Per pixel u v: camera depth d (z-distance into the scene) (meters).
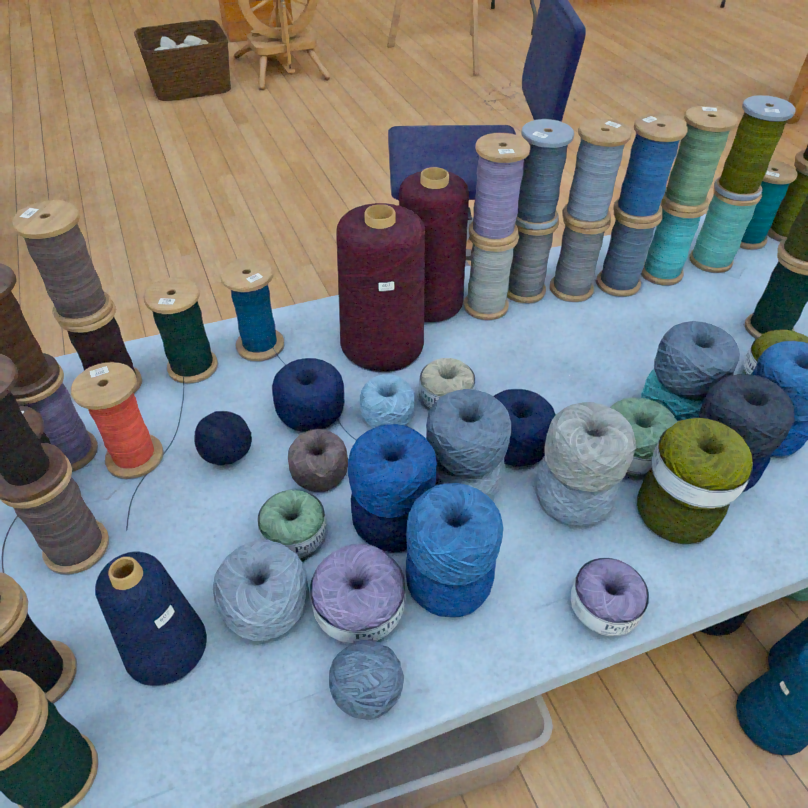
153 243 2.681
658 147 1.056
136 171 3.077
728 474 0.785
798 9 4.693
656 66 3.969
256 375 1.104
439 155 2.149
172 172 3.072
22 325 0.819
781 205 1.357
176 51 3.428
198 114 3.489
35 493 0.745
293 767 0.704
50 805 0.657
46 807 0.656
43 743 0.601
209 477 0.961
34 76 3.815
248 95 3.655
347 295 1.027
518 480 0.960
